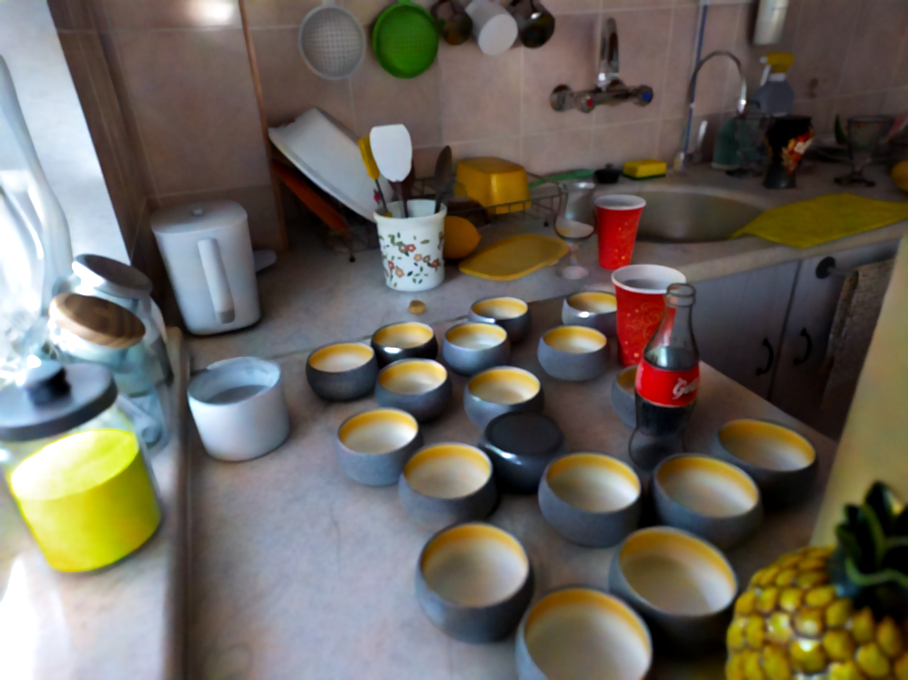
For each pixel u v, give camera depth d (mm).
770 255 1061
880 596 277
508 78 1395
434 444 544
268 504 545
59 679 364
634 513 467
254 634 429
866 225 1133
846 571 288
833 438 1429
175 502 500
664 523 476
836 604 287
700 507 509
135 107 999
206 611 448
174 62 993
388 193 1144
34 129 661
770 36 1510
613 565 419
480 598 438
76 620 399
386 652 411
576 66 1442
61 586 425
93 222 717
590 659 393
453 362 715
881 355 341
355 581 465
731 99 1639
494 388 675
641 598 390
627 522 464
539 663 391
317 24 1141
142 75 985
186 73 1005
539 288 958
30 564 444
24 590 424
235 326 862
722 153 1581
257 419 586
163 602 408
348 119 1306
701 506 510
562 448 541
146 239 948
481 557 468
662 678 387
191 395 598
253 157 1093
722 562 422
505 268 1026
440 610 398
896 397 327
